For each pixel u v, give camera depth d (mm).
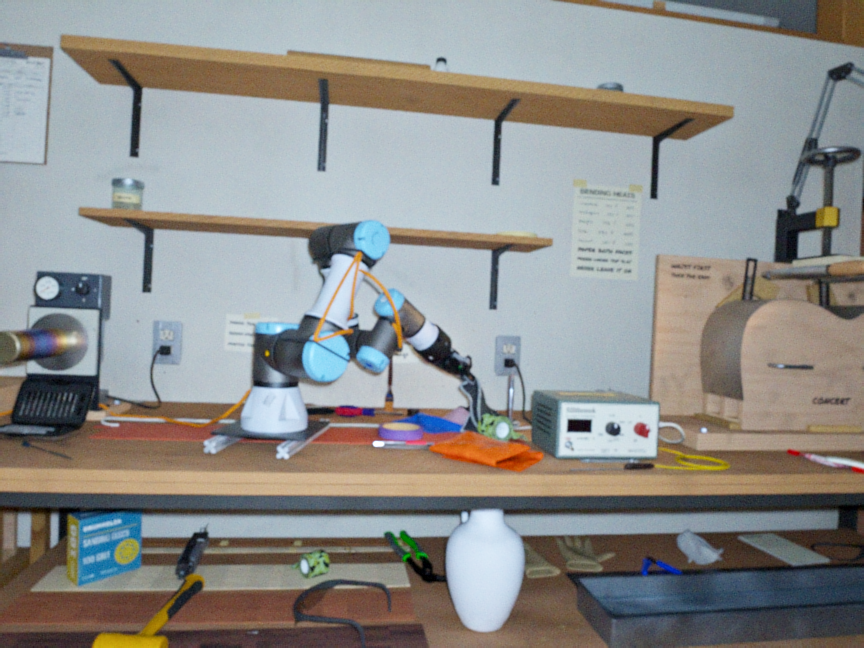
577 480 995
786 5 2347
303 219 1617
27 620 1083
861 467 1085
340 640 1084
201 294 1579
